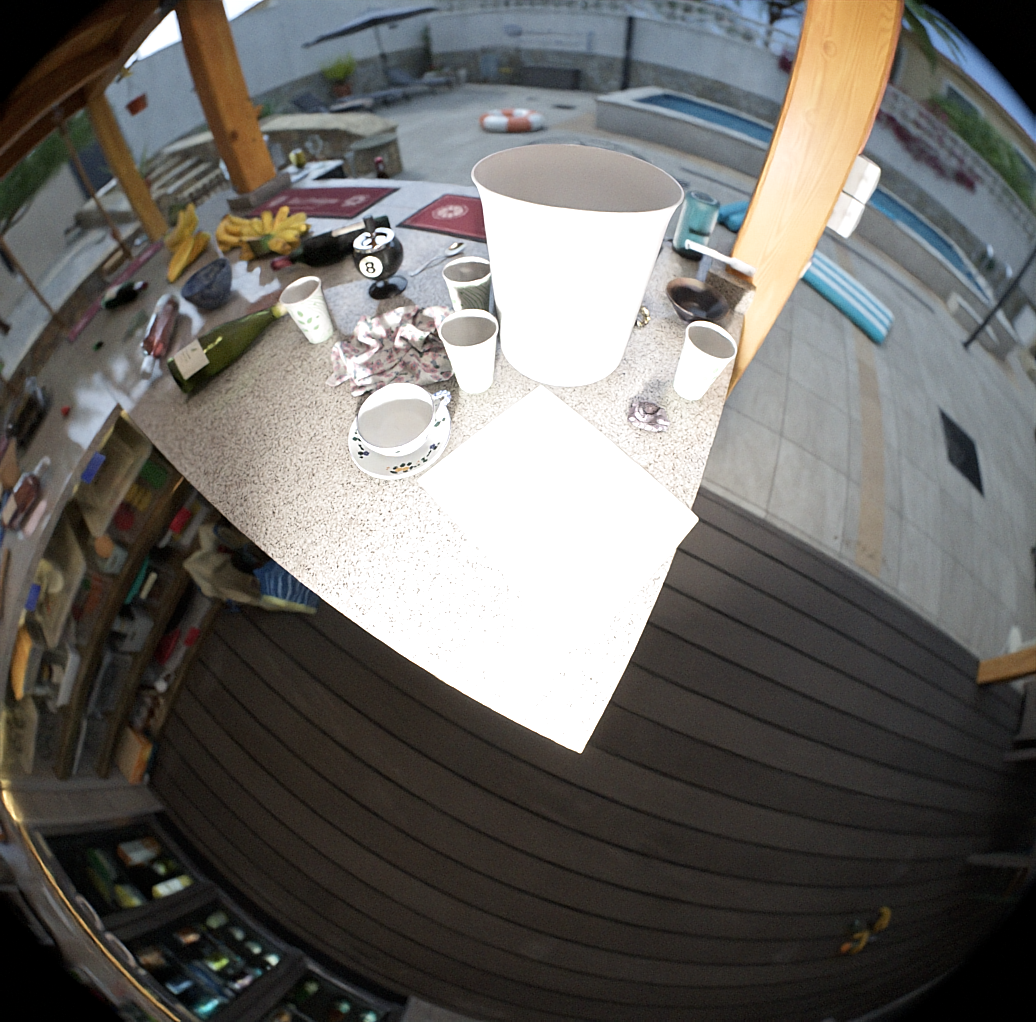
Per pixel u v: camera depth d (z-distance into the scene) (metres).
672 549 0.484
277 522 0.508
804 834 0.920
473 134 3.519
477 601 0.465
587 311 0.442
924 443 1.650
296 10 2.860
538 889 0.941
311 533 0.501
